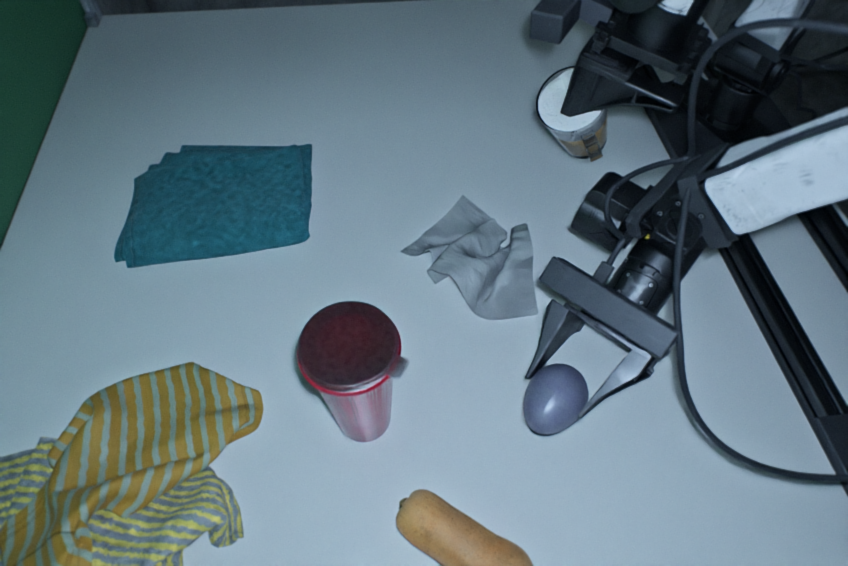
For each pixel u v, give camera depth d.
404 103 0.898
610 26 0.514
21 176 0.776
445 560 0.486
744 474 0.572
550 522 0.542
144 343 0.645
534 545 0.531
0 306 0.669
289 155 0.762
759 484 0.567
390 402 0.535
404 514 0.505
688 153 0.522
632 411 0.609
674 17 0.470
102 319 0.662
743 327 0.672
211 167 0.758
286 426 0.592
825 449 0.583
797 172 0.403
